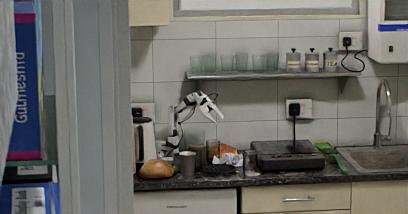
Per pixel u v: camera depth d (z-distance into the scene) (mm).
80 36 2612
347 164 5372
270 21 5509
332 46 5590
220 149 5468
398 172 5234
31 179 2056
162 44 5451
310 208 5210
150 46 5444
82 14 2601
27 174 2083
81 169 2690
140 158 5186
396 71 5675
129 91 2769
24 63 1728
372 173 5214
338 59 5611
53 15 1679
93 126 2669
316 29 5555
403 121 5746
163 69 5482
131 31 5411
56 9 1678
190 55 5486
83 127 2666
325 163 5388
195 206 5130
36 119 1752
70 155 1735
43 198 1932
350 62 5625
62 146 1730
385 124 5735
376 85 5676
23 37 1718
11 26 1505
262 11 5525
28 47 1723
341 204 5229
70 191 1749
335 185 5202
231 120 5599
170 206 5110
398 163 5647
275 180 5128
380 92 5583
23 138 1755
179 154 5545
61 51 1694
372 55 5507
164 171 5081
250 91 5579
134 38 5422
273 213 5186
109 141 2684
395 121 5739
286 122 5648
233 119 5600
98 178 2702
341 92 5647
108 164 2698
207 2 5488
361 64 5636
